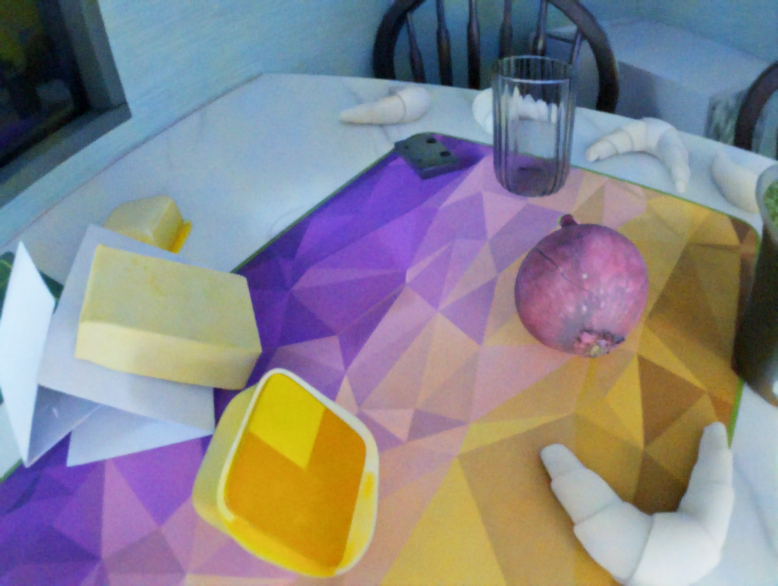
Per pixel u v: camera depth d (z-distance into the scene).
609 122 0.504
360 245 0.375
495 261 0.346
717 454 0.195
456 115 0.540
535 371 0.273
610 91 0.757
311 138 0.533
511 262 0.343
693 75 0.803
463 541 0.207
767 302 0.208
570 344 0.244
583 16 0.713
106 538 0.215
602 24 1.089
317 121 0.567
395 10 0.868
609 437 0.236
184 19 0.588
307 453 0.202
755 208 0.354
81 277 0.279
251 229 0.413
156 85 0.591
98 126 0.532
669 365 0.263
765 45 1.120
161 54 0.579
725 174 0.368
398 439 0.252
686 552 0.155
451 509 0.220
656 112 0.846
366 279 0.346
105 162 0.562
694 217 0.362
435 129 0.517
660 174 0.419
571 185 0.409
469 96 0.580
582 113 0.524
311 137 0.535
